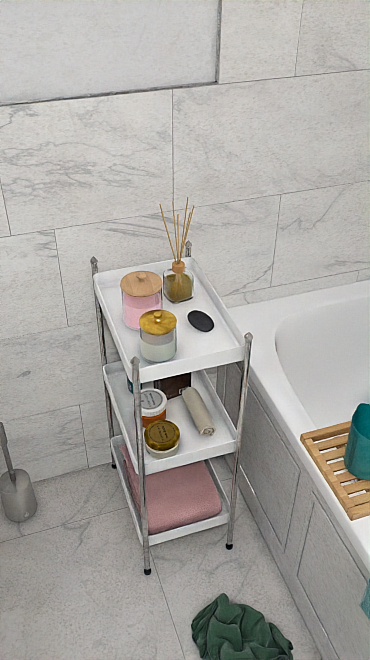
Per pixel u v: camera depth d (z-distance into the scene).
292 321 1.791
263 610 1.668
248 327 1.730
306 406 1.962
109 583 1.724
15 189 1.381
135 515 1.764
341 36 1.414
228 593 1.704
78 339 1.698
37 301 1.580
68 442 1.933
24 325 1.612
